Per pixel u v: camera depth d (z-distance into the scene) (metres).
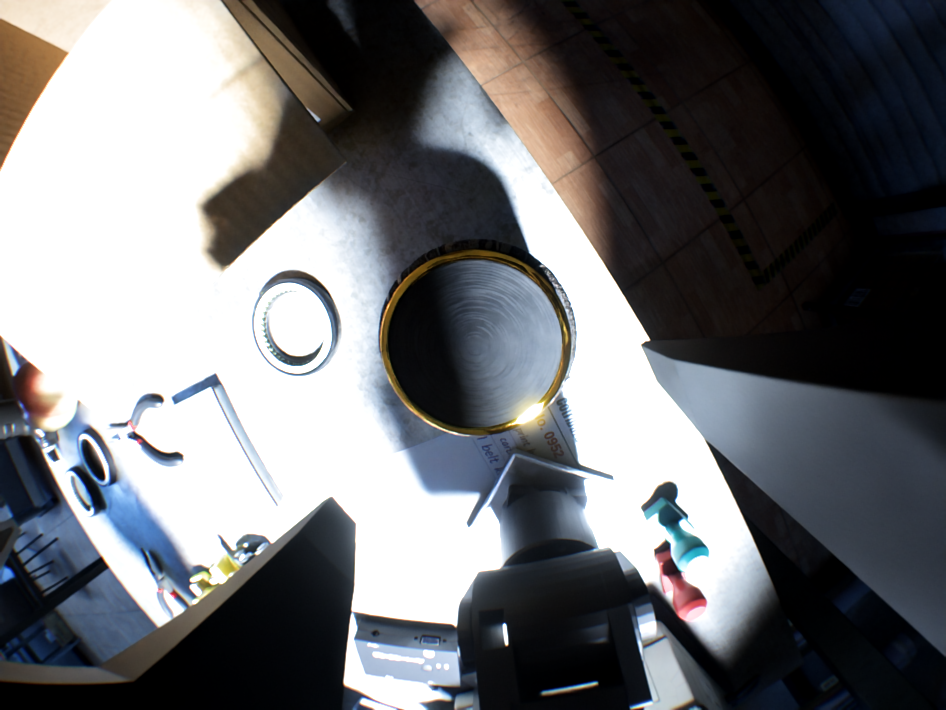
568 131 1.084
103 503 0.235
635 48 1.086
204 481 0.217
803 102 0.988
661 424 0.224
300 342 0.232
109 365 0.117
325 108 0.208
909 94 0.578
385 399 0.230
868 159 0.837
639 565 0.221
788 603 0.245
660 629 0.200
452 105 0.233
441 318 0.122
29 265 0.084
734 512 0.220
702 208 1.067
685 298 1.061
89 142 0.081
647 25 1.087
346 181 0.234
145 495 0.233
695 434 0.223
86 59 0.069
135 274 0.108
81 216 0.090
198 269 0.118
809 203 1.055
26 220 0.078
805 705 0.390
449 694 0.216
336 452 0.230
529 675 0.081
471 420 0.121
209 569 0.230
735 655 0.212
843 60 0.737
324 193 0.234
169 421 0.234
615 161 1.078
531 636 0.090
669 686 0.144
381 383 0.230
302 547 0.052
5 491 0.868
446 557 0.225
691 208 1.068
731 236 1.060
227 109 0.099
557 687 0.080
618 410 0.225
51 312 0.095
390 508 0.227
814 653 0.677
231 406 0.230
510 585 0.111
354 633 0.225
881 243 0.918
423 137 0.233
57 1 0.146
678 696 0.132
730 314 1.055
